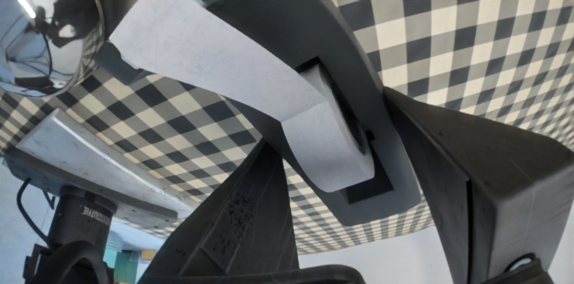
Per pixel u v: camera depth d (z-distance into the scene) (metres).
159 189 0.209
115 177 0.187
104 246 0.189
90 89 0.124
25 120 0.138
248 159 0.096
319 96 0.078
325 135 0.081
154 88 0.129
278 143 0.108
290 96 0.075
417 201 0.120
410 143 0.078
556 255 0.298
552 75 0.129
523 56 0.117
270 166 0.104
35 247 0.132
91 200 0.191
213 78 0.056
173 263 0.054
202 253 0.057
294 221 0.326
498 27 0.103
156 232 0.370
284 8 0.059
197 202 0.258
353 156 0.081
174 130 0.160
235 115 0.152
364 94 0.089
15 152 0.144
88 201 0.188
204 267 0.056
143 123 0.152
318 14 0.065
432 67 0.127
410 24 0.106
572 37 0.098
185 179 0.216
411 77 0.133
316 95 0.078
